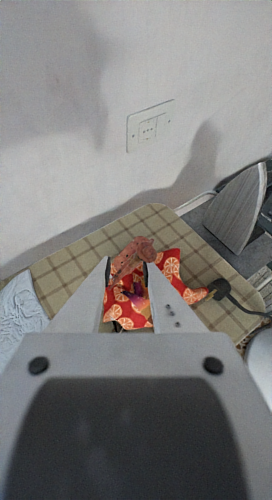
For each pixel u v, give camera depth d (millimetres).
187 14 386
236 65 529
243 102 640
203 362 74
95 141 451
